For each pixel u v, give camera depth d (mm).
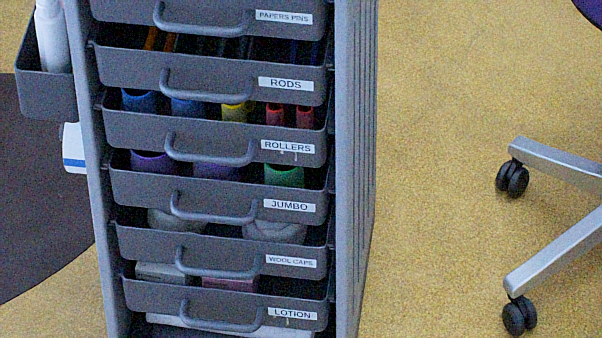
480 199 2974
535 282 2742
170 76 2233
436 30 3257
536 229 2927
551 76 3169
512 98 3134
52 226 2936
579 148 3049
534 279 2736
